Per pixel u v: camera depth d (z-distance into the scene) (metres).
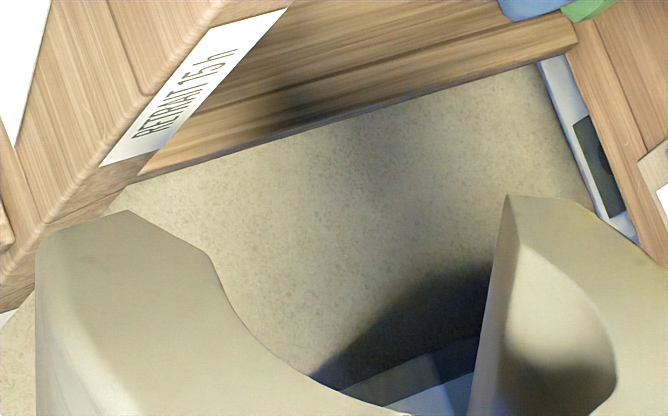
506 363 0.283
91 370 0.231
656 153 0.929
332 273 2.003
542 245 0.272
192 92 0.392
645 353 0.241
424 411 1.413
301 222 2.005
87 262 0.261
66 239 0.269
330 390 0.228
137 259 0.261
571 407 0.262
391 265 2.031
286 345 1.961
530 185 2.123
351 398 0.227
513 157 2.125
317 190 2.022
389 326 2.011
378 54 0.922
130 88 0.389
